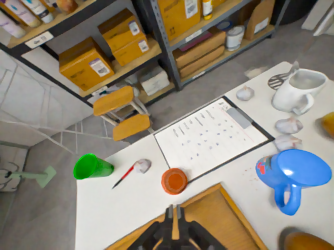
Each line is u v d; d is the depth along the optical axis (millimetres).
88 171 448
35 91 1400
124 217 400
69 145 1724
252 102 446
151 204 393
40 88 1393
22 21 926
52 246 1181
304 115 381
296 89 328
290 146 324
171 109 1484
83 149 1613
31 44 813
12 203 1542
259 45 1520
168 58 1233
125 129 1236
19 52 826
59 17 829
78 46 1153
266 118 407
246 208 324
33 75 1292
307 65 1233
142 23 1283
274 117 402
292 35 1440
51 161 1682
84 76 1109
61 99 1555
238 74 1423
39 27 849
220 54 1467
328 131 323
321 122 335
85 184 498
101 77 1168
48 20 827
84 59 1018
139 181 438
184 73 1461
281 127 356
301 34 1411
